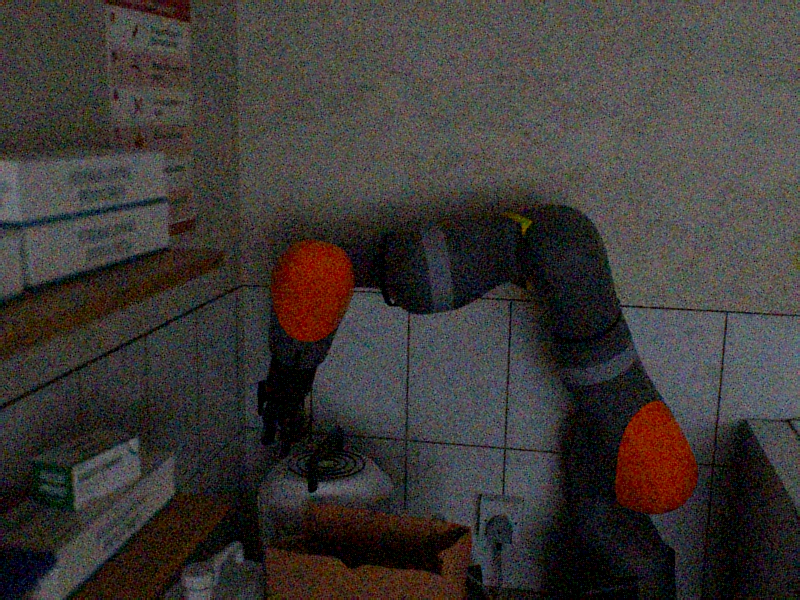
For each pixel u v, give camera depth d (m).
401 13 1.733
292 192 1.836
